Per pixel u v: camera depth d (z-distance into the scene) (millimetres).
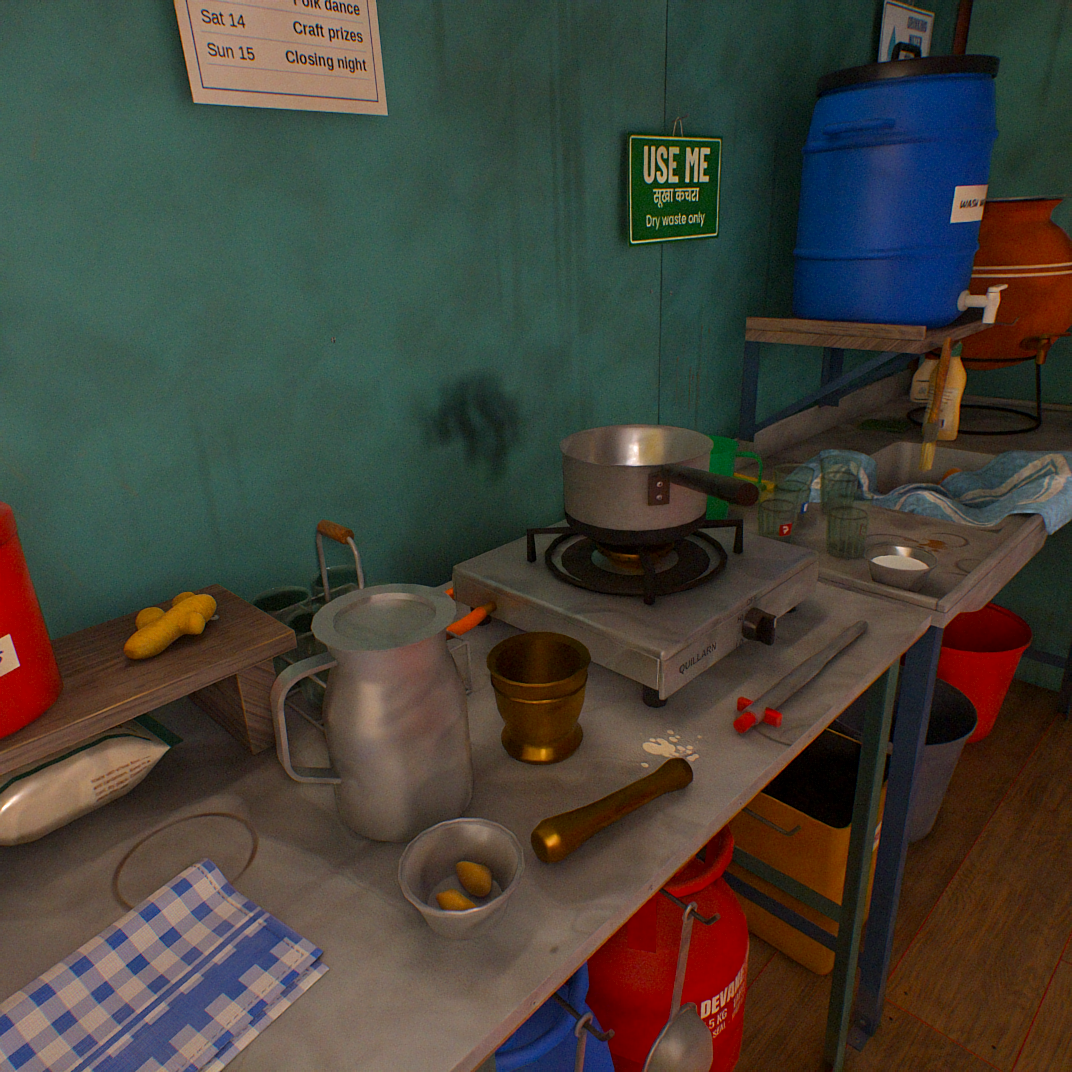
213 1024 479
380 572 1004
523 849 602
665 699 763
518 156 1005
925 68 1153
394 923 544
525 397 1114
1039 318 1526
